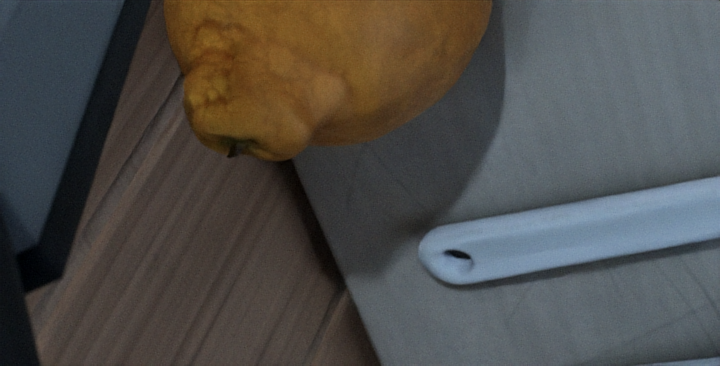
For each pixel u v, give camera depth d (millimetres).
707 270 418
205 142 328
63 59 65
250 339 436
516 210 426
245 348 433
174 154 403
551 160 410
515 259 428
